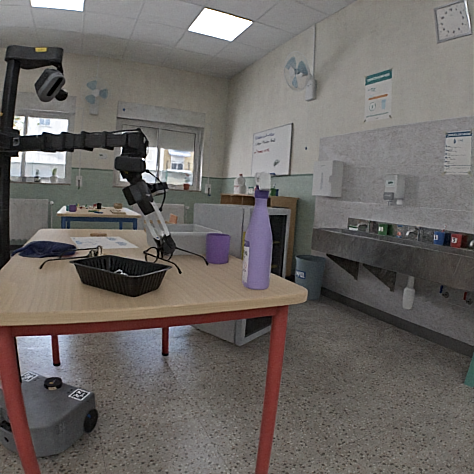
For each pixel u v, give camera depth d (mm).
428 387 1510
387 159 2515
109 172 4713
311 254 3390
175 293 671
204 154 5317
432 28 2027
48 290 612
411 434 1151
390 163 2489
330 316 2601
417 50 2179
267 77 4203
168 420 1238
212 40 3891
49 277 703
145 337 2009
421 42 2136
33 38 3643
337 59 2999
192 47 4124
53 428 914
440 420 1219
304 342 2087
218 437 1160
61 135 869
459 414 1241
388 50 2434
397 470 953
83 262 703
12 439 862
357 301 2781
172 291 683
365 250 2178
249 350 1938
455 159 1978
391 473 942
